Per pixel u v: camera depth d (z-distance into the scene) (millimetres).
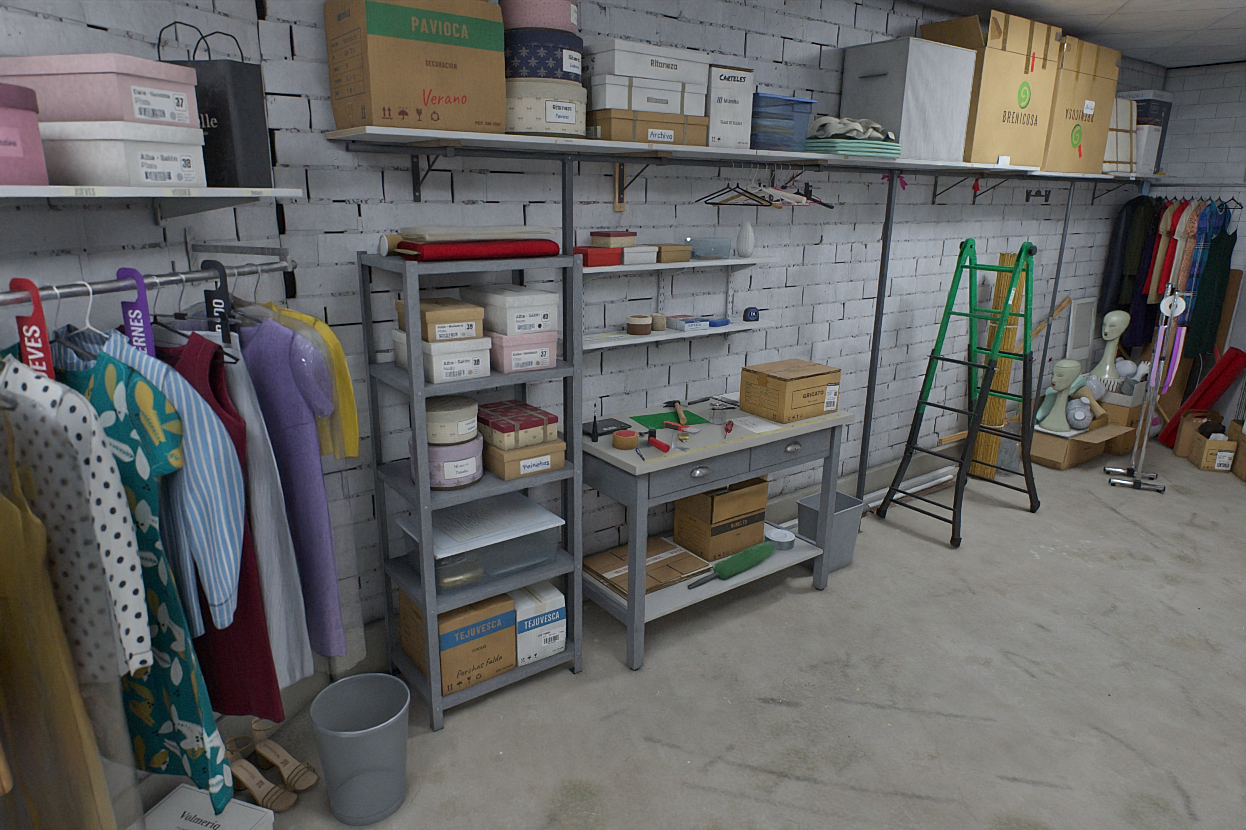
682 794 2446
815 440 3430
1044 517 4607
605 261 3069
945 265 4792
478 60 2374
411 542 3038
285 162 2463
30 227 1767
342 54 2334
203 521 1579
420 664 2864
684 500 3568
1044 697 2947
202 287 2238
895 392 4784
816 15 3676
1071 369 5298
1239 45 5057
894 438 4893
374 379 2739
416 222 2759
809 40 3685
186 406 1540
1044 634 3373
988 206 4929
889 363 4679
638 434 2975
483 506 2989
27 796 1493
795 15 3600
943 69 3743
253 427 1817
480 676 2812
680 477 2982
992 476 5177
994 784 2507
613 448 2966
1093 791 2484
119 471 1539
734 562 3380
